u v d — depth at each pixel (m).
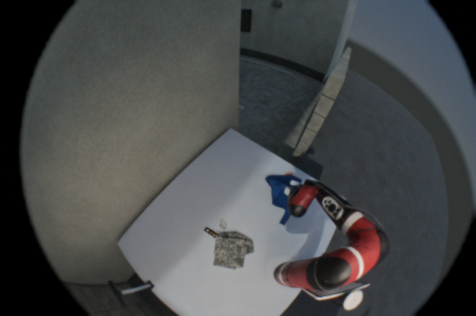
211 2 0.477
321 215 0.953
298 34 3.463
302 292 1.120
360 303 0.779
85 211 0.386
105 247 0.548
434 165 2.504
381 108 3.951
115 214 0.638
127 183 0.686
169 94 0.695
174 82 0.677
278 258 0.770
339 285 0.166
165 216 0.872
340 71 0.925
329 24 2.635
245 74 3.998
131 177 0.703
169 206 0.922
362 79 5.595
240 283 0.653
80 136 0.309
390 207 1.764
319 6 2.329
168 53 0.532
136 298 0.683
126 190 0.693
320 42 3.262
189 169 1.121
